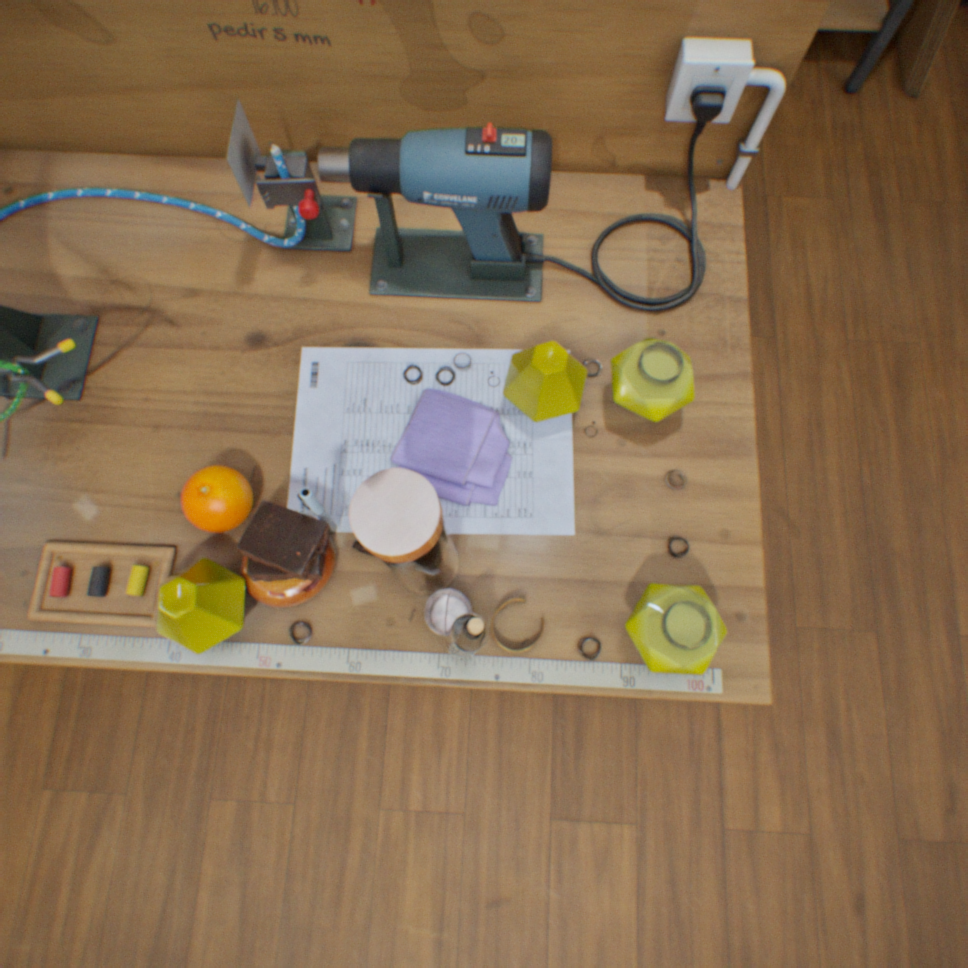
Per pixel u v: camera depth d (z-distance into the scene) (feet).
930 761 5.196
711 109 2.520
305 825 5.096
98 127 3.017
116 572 2.615
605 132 2.896
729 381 2.841
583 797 5.140
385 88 2.743
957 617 5.489
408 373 2.857
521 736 5.260
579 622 2.576
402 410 2.812
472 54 2.577
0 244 3.038
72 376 2.839
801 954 4.853
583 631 2.567
